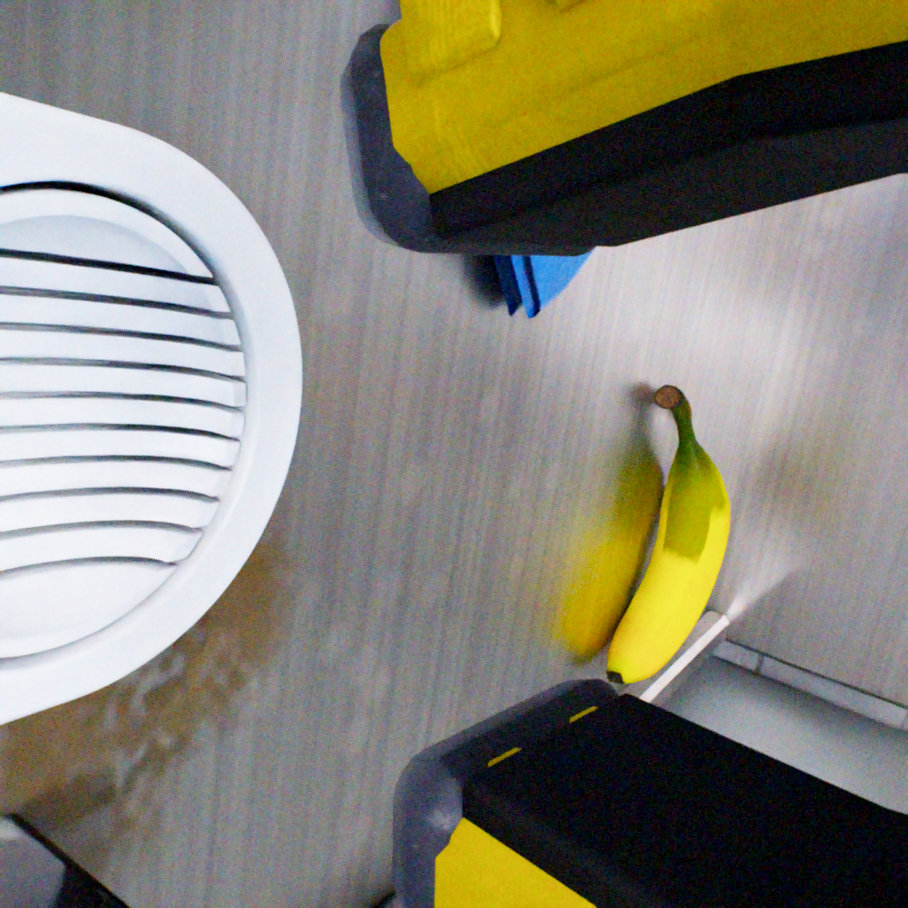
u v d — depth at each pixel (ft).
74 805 0.614
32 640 0.461
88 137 0.408
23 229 0.419
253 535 0.574
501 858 0.183
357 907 1.011
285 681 0.781
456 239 0.175
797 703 1.979
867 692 1.901
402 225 0.176
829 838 0.174
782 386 1.904
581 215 0.166
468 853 0.188
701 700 1.928
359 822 0.961
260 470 0.563
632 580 1.539
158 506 0.538
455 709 1.086
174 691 0.669
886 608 1.851
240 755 0.756
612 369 1.211
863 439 1.829
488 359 0.925
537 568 1.180
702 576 1.492
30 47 0.455
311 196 0.649
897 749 1.847
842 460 1.858
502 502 1.041
